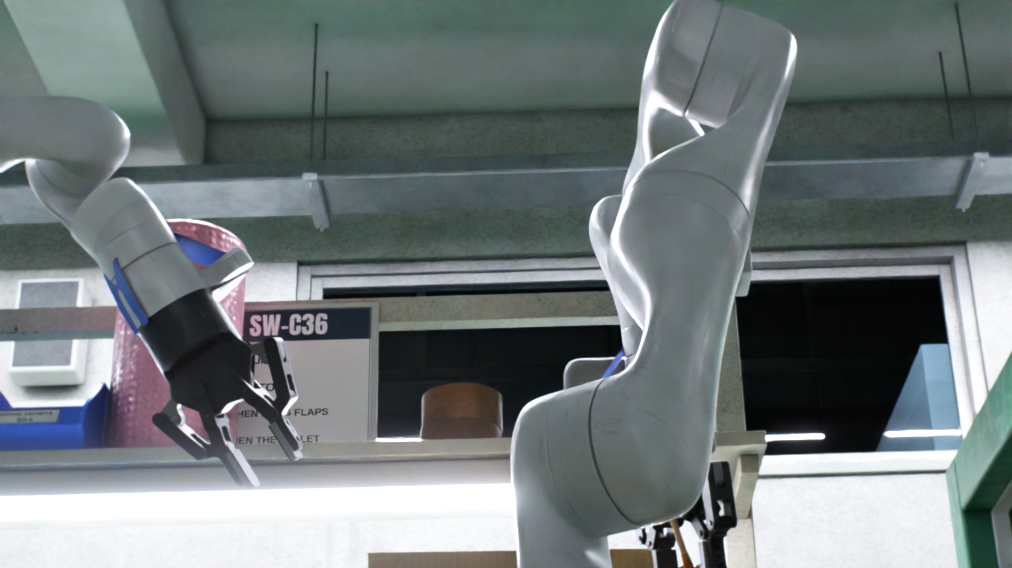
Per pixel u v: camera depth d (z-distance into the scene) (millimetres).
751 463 2184
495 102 5475
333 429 2409
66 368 5036
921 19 5112
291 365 2454
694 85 1331
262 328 2481
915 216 5312
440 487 2172
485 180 4903
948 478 2375
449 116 5523
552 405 1052
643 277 1125
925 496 4916
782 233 5301
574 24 5107
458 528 4920
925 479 4939
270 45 5176
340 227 5359
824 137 5445
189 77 5282
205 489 2176
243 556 4903
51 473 2192
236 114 5512
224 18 5051
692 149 1217
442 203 5016
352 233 5349
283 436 1543
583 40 5180
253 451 2180
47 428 2200
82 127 1544
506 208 5049
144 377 2266
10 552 4930
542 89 5413
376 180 4893
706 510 1543
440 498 2179
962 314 5186
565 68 5311
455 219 5359
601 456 1014
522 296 2497
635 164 1514
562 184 4930
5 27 5071
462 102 5472
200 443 1573
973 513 2306
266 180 4886
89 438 2244
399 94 5425
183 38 5136
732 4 5031
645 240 1146
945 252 5279
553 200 5011
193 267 1565
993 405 2122
